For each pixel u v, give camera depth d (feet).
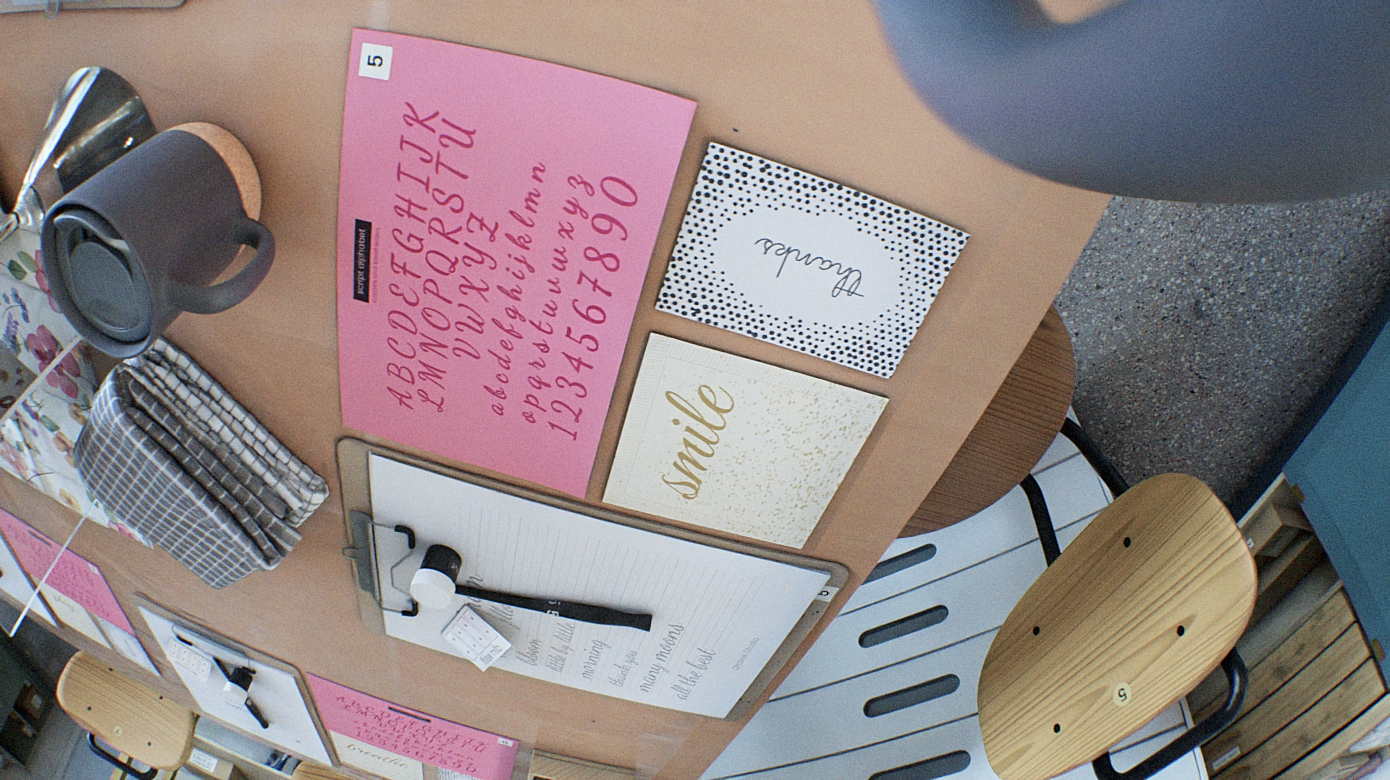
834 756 3.395
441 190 1.027
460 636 1.746
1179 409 4.235
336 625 1.877
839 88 0.905
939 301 1.098
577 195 1.025
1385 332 3.249
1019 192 0.971
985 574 3.655
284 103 0.937
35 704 11.956
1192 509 1.692
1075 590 2.146
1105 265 3.653
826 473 1.332
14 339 1.280
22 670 11.407
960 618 3.558
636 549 1.484
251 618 1.947
